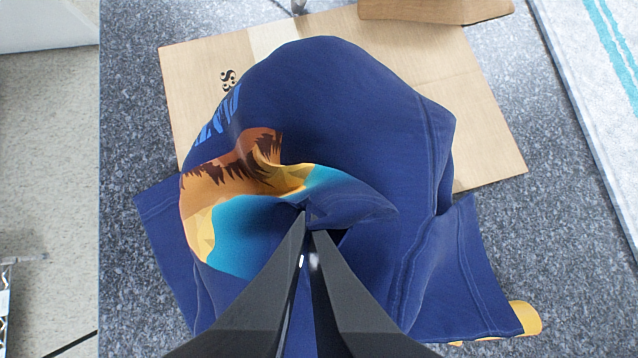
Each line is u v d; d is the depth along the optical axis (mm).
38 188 1156
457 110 224
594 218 210
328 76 164
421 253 158
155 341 184
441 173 173
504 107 230
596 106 227
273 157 157
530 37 246
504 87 234
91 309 1055
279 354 67
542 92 234
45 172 1172
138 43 236
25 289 1066
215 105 220
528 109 230
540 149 222
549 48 243
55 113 1234
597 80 233
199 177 175
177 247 191
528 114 229
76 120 1229
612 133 222
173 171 211
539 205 211
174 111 218
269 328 58
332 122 163
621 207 208
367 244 149
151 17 242
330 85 164
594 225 209
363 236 150
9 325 1037
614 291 198
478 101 226
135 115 221
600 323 193
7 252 1096
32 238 1110
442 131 176
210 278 144
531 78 237
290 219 122
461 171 212
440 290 178
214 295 146
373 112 176
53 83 1268
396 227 138
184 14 244
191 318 184
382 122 175
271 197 123
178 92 222
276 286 70
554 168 218
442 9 220
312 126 158
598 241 206
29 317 1044
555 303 195
